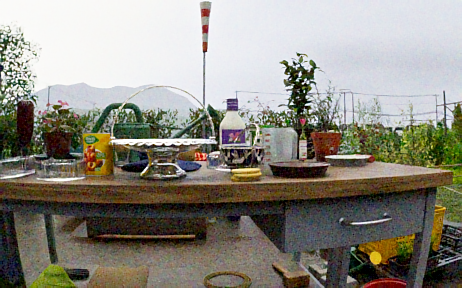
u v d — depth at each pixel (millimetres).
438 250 1816
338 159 983
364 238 737
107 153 753
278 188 656
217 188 639
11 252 1148
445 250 1776
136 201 617
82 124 3849
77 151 1606
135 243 2677
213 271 1692
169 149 681
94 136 734
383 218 741
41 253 2173
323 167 729
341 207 724
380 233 743
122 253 2407
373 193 689
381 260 1767
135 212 665
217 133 4029
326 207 719
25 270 1793
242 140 1077
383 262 1741
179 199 629
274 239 776
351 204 728
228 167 830
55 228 2907
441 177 722
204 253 2495
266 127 1090
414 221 760
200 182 659
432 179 717
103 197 608
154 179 699
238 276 1624
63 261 2091
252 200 649
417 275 766
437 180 720
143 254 2419
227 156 800
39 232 2703
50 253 1636
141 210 667
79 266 1623
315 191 668
